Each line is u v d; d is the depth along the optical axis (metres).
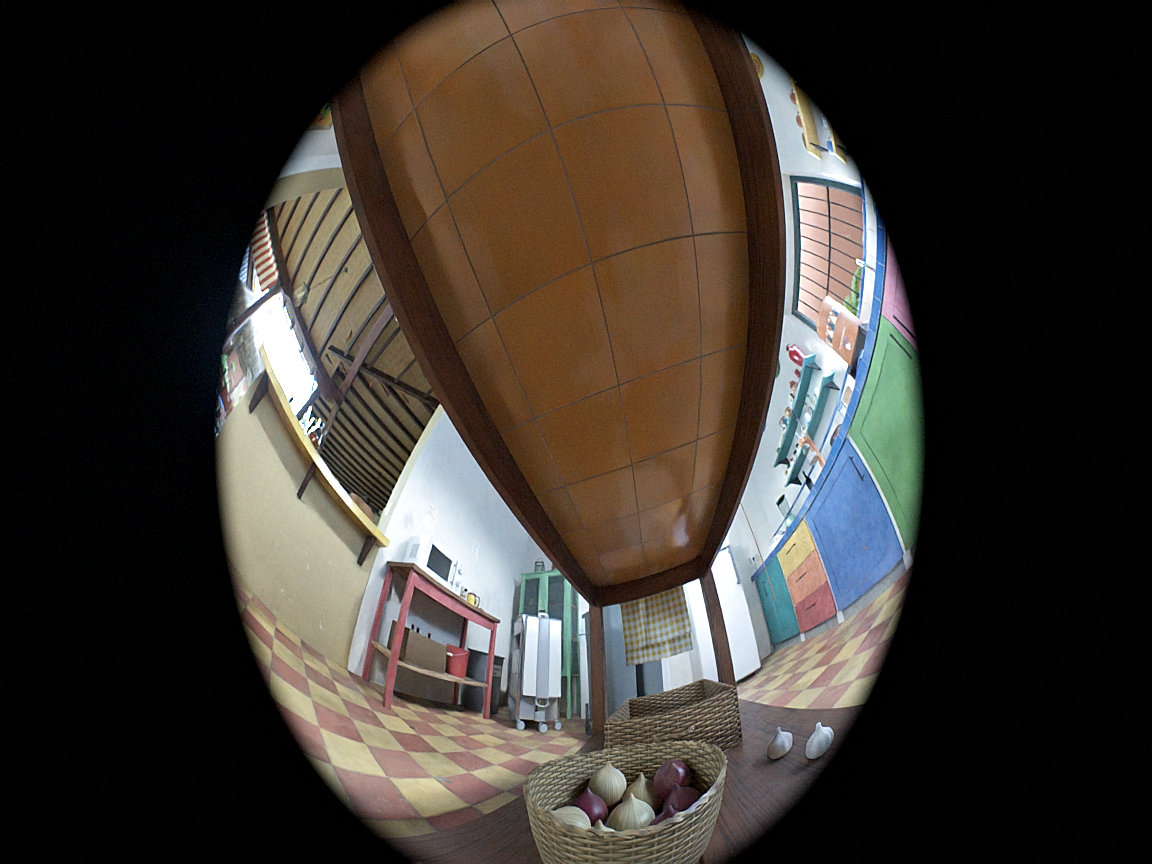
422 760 0.284
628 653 0.909
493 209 0.241
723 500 0.617
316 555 0.585
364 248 1.895
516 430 0.485
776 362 0.272
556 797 0.146
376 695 0.523
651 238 0.267
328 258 1.505
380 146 0.108
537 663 1.372
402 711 0.566
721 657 0.594
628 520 0.696
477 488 2.667
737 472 0.496
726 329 0.337
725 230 0.233
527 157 0.198
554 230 0.268
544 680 1.297
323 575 0.599
